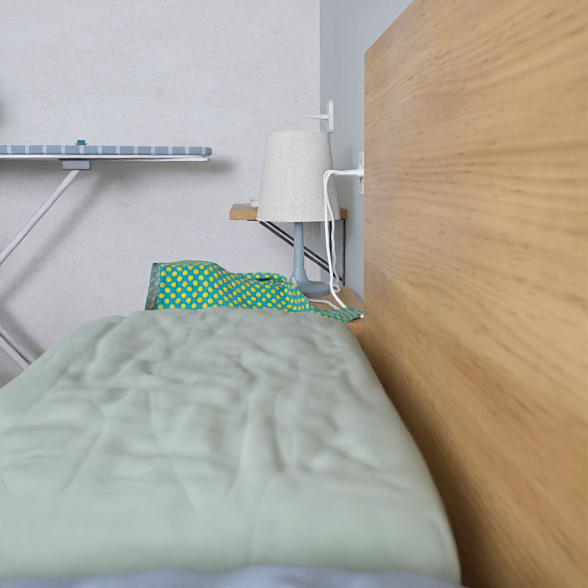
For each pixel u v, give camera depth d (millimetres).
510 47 563
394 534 511
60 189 2388
